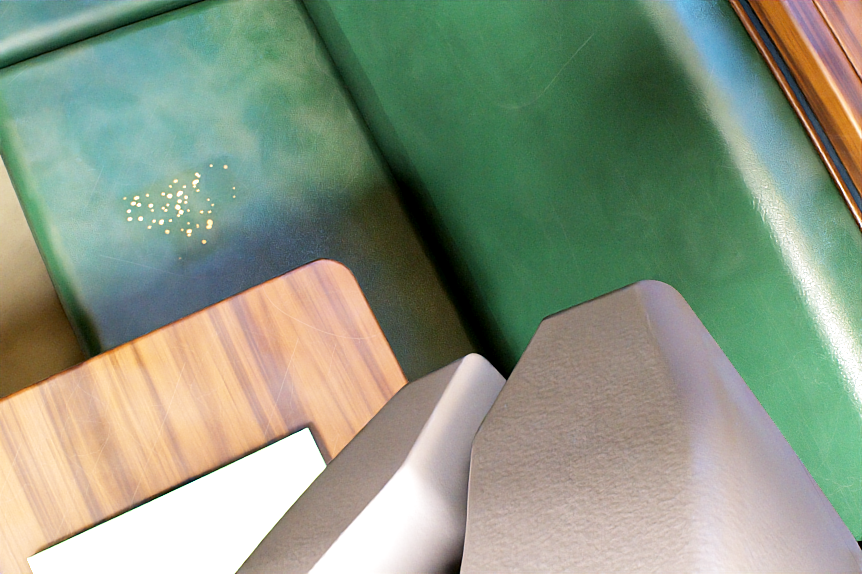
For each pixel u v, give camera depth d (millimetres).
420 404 117
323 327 554
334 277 565
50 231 807
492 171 779
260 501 503
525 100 719
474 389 120
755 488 71
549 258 758
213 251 845
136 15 904
